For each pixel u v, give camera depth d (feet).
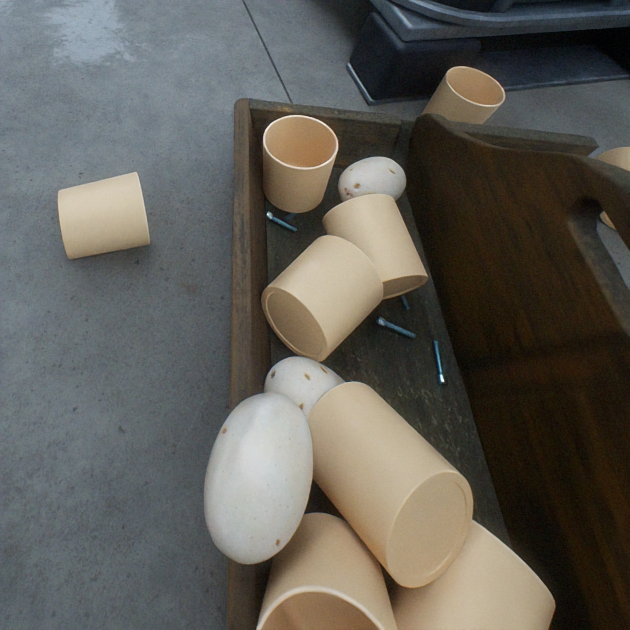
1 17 2.463
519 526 1.096
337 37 2.635
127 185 1.507
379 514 0.877
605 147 2.219
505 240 1.251
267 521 0.800
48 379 1.321
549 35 2.872
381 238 1.401
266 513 0.803
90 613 1.016
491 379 1.251
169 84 2.228
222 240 1.681
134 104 2.113
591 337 0.967
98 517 1.127
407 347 1.419
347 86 2.346
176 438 1.255
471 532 0.950
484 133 1.785
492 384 1.245
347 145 1.833
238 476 0.834
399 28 2.020
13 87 2.113
